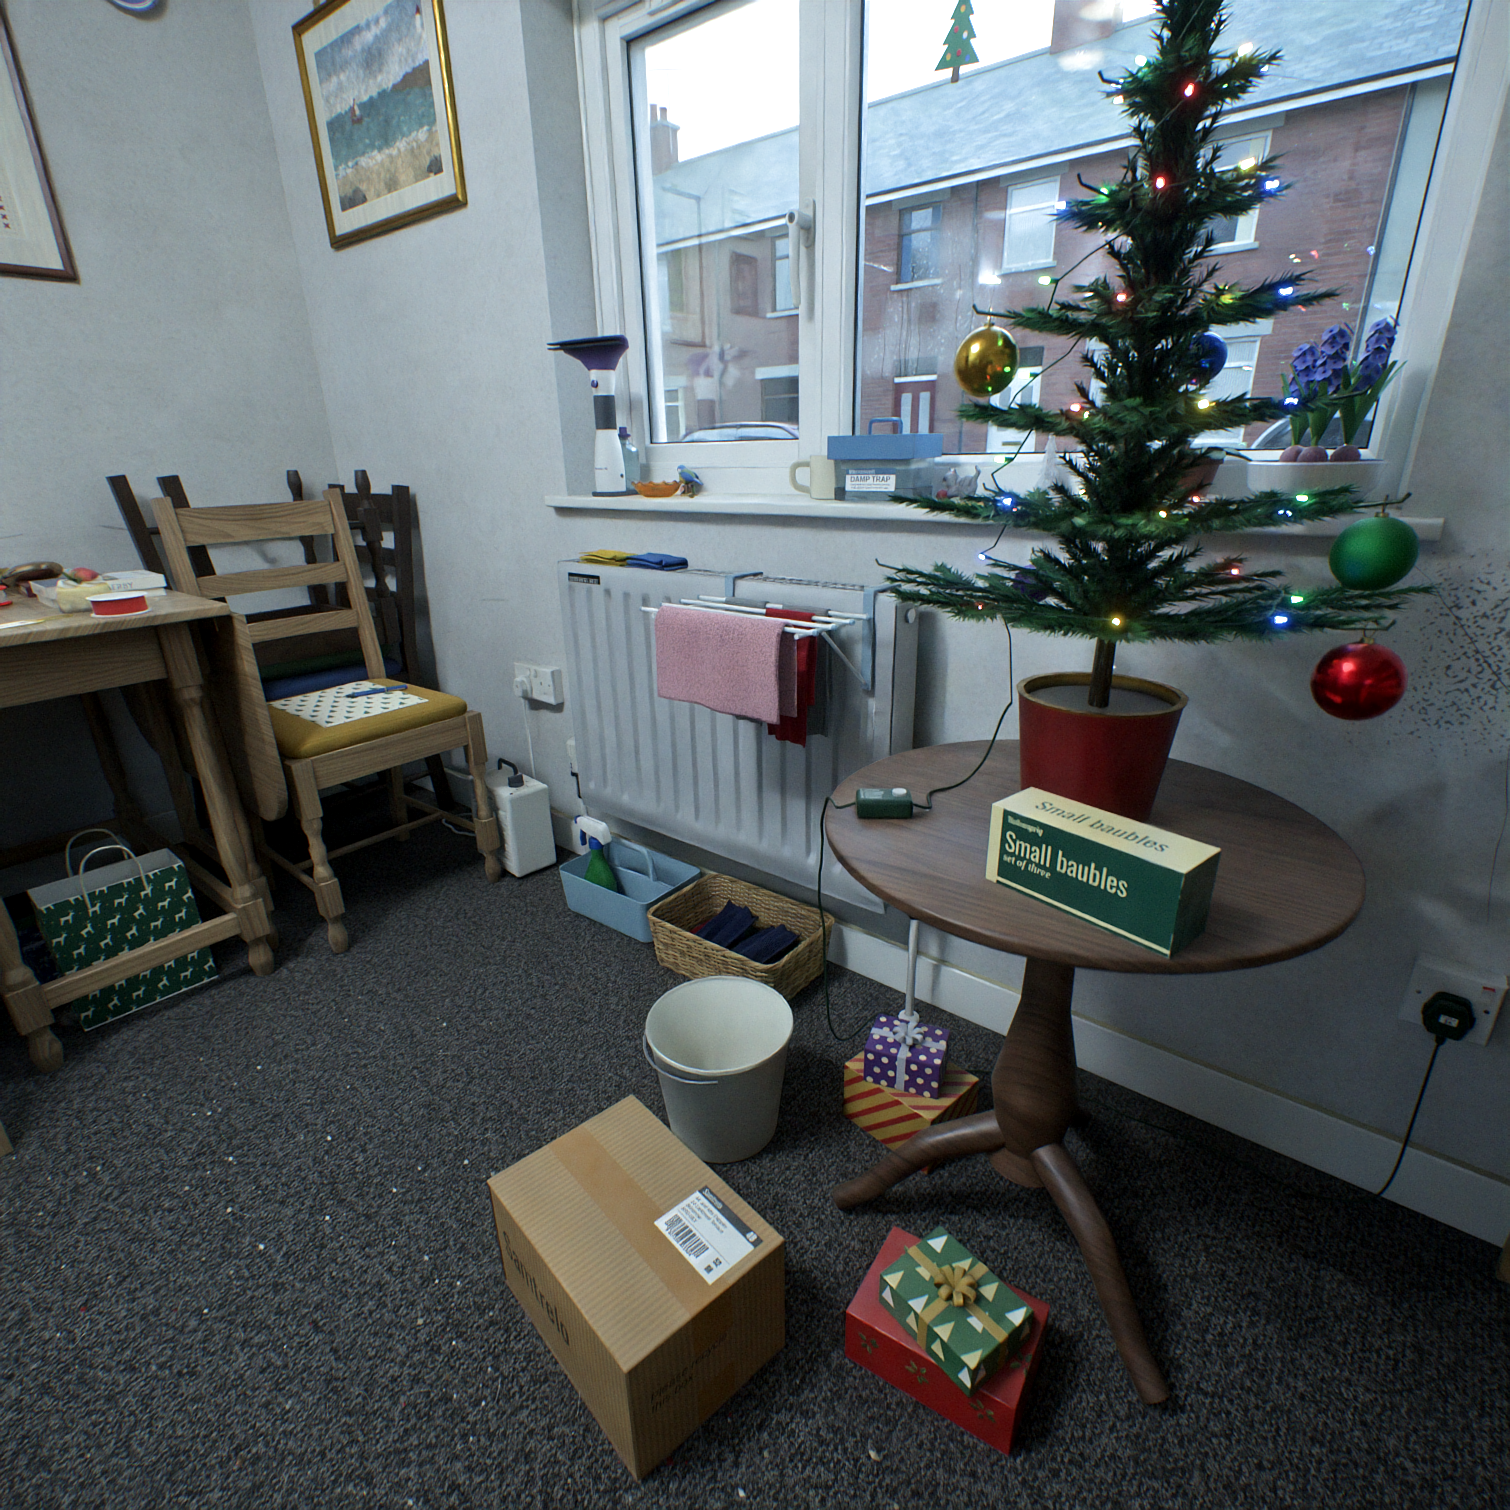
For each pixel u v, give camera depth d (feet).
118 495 6.398
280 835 7.523
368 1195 3.834
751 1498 2.695
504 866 6.709
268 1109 4.355
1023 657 4.075
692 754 5.296
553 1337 3.068
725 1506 2.676
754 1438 2.858
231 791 5.318
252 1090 4.489
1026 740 2.863
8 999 4.416
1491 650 2.961
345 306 6.929
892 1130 3.969
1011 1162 3.326
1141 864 2.080
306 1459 2.828
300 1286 3.420
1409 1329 3.157
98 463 6.448
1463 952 3.280
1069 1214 3.112
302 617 6.328
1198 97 2.135
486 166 5.417
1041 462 4.045
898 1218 3.658
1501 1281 3.327
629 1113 3.527
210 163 6.585
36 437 6.140
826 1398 2.973
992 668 4.196
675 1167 3.256
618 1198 3.127
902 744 4.400
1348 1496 2.665
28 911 6.341
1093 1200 3.126
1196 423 2.369
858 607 4.177
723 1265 2.861
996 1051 4.648
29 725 6.467
